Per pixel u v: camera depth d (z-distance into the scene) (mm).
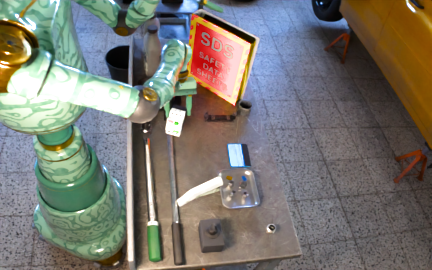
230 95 1373
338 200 2206
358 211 2173
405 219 2180
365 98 2909
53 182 1240
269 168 1224
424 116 2090
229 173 1179
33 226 1677
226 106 1389
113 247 1566
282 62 3052
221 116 1345
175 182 1119
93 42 2878
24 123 869
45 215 1400
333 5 3078
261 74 2900
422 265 1980
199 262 977
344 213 2149
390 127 2724
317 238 2014
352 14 2803
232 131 1309
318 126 2607
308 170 2328
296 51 3196
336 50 3317
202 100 1391
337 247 1993
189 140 1253
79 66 937
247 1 3682
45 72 632
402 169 2376
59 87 664
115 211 1546
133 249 886
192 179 1151
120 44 2905
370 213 2175
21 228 1788
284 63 3047
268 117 2590
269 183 1184
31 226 1806
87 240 1511
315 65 3099
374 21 2506
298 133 2530
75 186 1257
